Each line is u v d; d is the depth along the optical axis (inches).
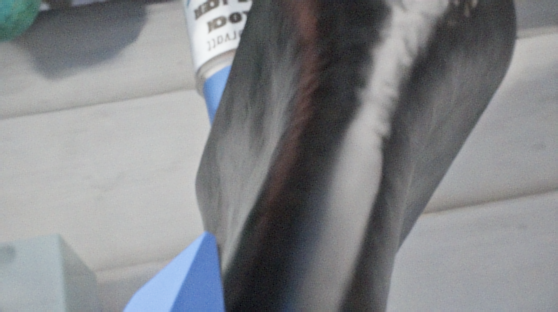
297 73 7.69
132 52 18.49
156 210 16.98
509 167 17.70
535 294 16.33
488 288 16.33
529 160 17.76
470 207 16.93
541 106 18.15
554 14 19.36
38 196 16.96
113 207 16.96
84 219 16.85
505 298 16.28
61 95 18.18
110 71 18.36
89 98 18.21
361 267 5.14
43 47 18.44
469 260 16.49
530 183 17.66
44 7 17.83
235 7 14.28
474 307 16.19
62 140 17.38
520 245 16.64
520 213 16.86
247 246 5.25
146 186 17.14
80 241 16.75
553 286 16.39
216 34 14.18
